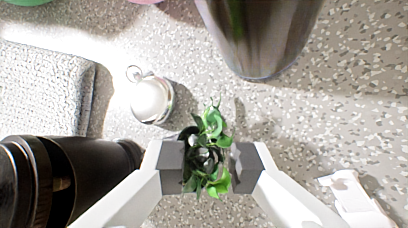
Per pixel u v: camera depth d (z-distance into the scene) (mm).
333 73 126
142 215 58
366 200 116
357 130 121
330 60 127
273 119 139
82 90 204
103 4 203
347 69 124
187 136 133
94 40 208
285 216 59
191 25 165
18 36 249
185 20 168
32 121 209
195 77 163
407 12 116
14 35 251
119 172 149
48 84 197
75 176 115
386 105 117
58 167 169
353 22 124
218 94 155
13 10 250
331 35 127
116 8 197
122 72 194
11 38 253
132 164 176
